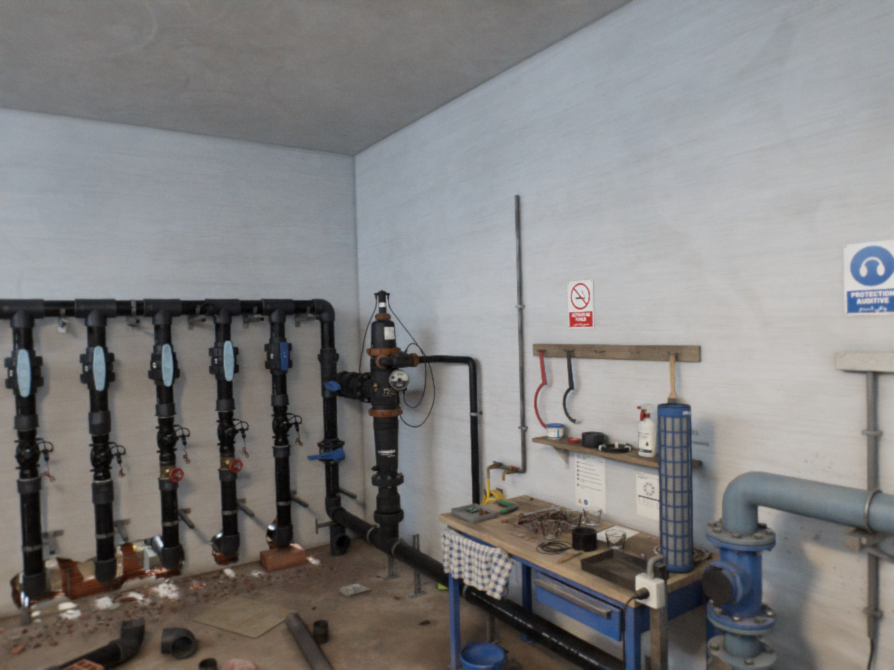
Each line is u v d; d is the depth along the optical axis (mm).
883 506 1694
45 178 4064
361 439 5363
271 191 4923
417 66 3528
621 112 2935
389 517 4115
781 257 2330
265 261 4896
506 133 3642
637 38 2842
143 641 3597
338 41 3188
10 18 2823
